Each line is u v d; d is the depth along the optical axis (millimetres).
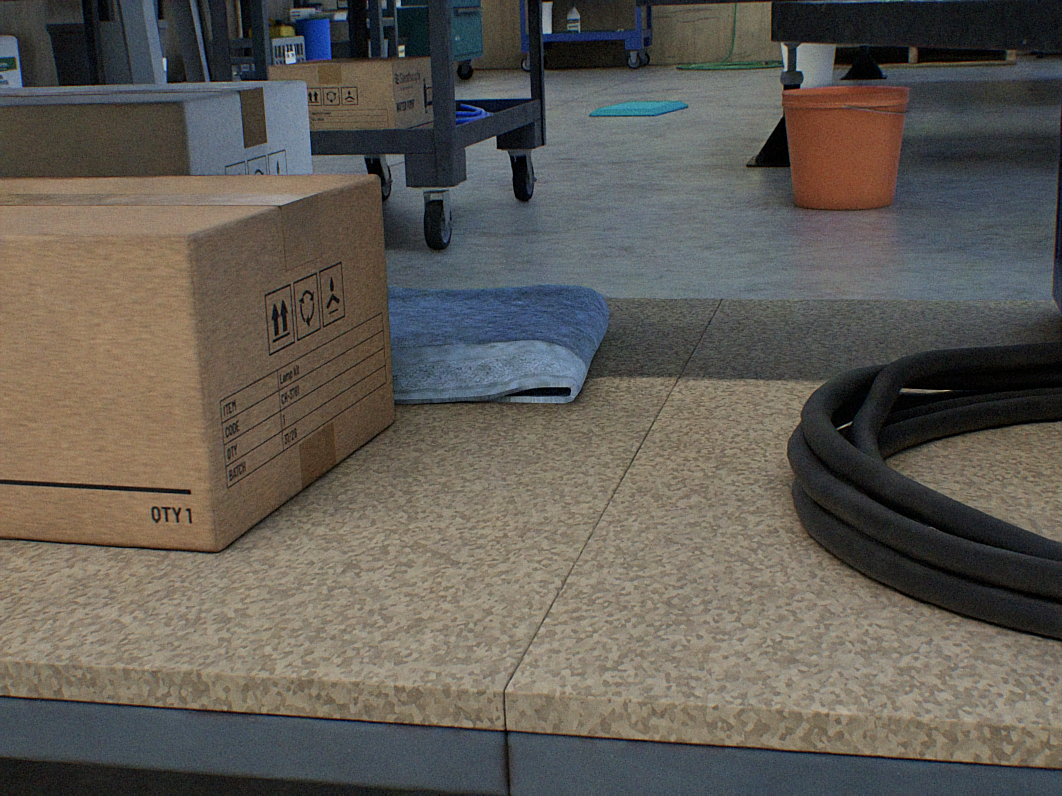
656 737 606
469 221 3538
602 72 9995
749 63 10202
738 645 649
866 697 598
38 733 670
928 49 10281
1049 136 4939
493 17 10858
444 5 2974
